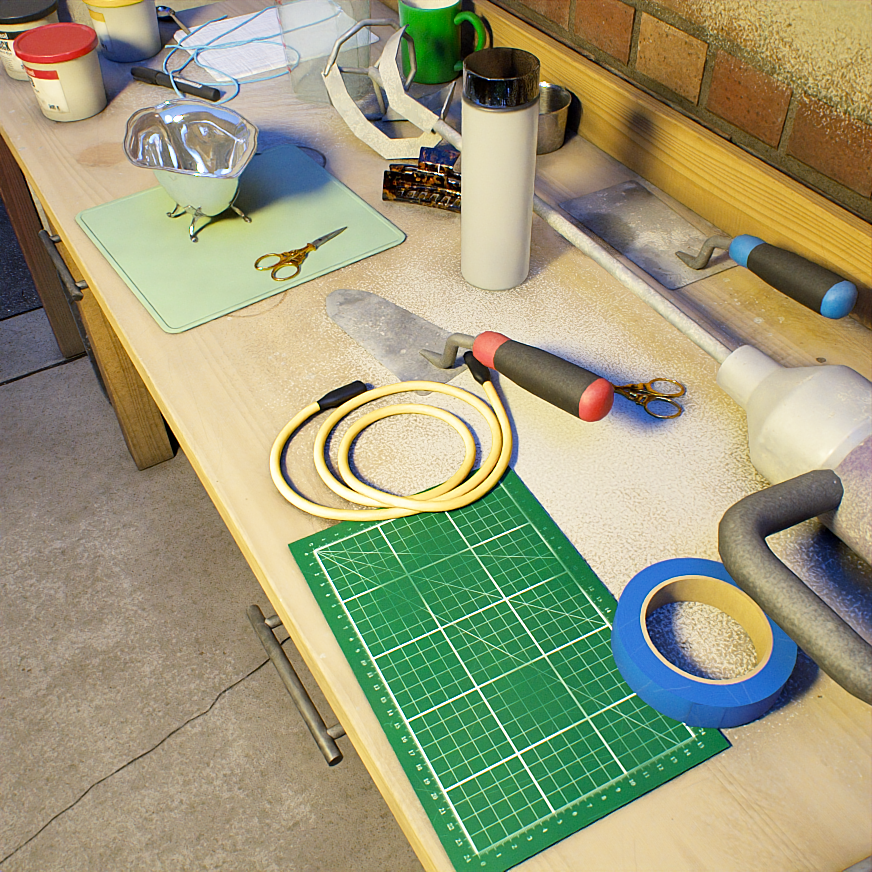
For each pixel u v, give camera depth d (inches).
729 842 20.96
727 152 36.14
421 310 34.61
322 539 27.05
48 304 75.03
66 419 73.89
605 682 23.67
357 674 23.95
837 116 33.06
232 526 28.26
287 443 29.95
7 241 91.68
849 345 32.85
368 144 42.27
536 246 37.43
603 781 21.87
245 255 37.16
